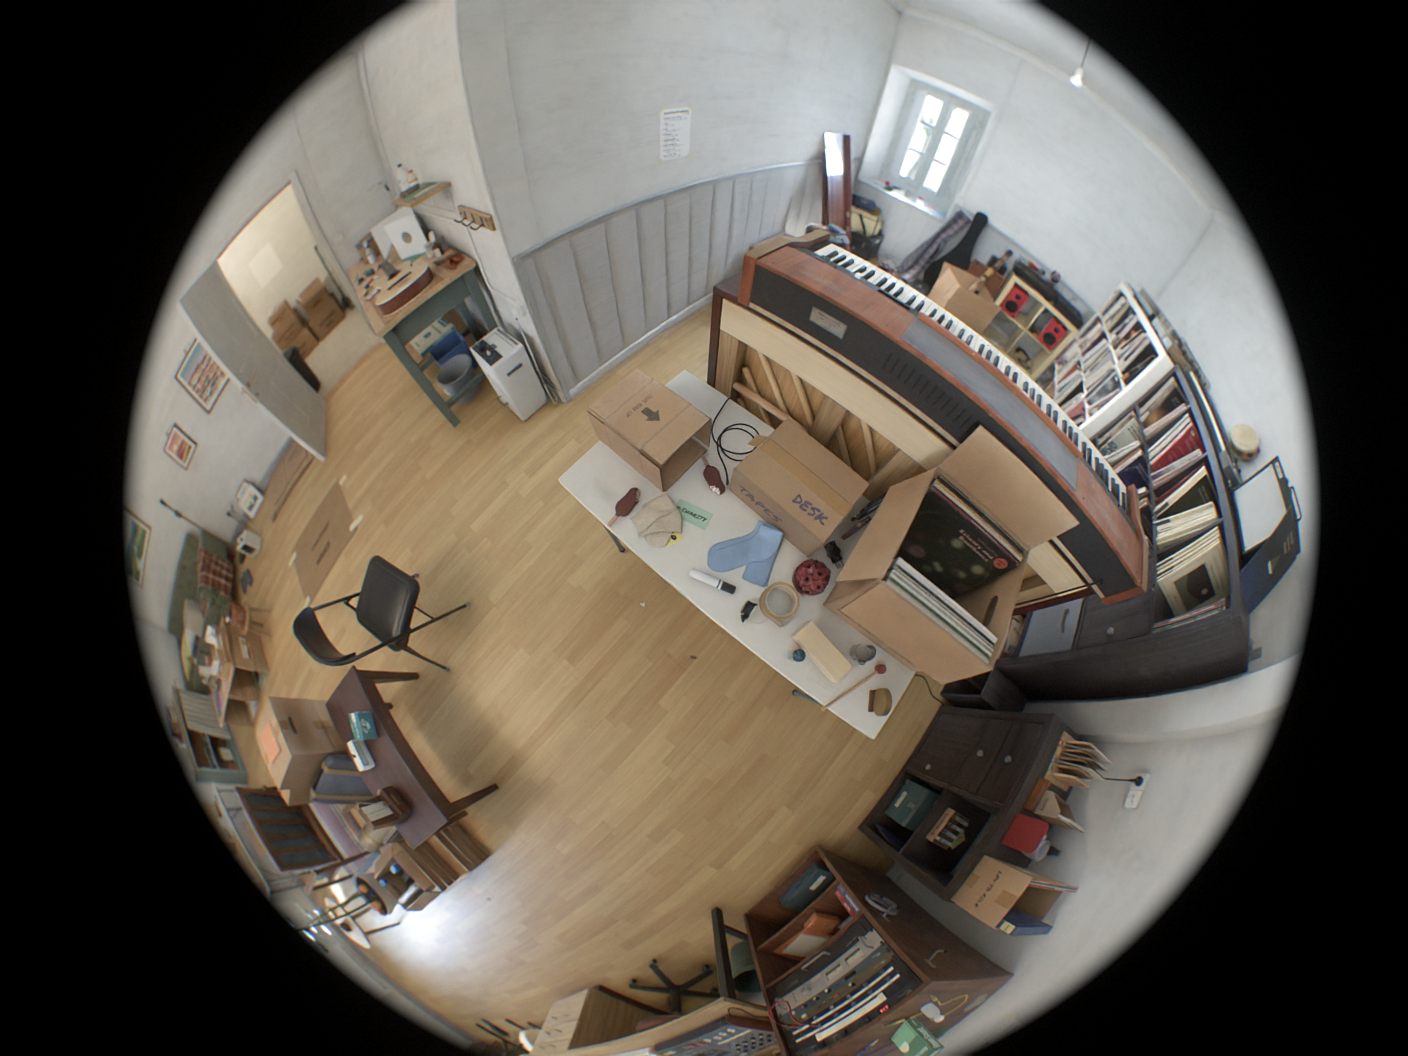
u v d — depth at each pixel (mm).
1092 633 831
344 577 1443
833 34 794
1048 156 1062
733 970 708
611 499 1006
